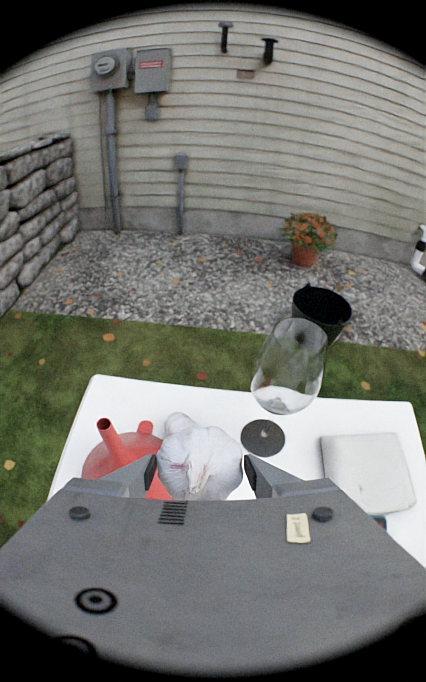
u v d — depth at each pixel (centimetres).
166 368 150.4
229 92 165.7
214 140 196.0
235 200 232.4
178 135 194.3
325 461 42.1
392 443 43.4
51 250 217.0
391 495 37.0
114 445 30.2
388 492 37.4
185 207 240.4
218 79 158.0
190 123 186.6
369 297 206.5
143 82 152.9
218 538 6.5
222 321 177.1
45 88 154.2
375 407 51.3
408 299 210.7
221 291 197.7
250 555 5.7
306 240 199.9
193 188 227.1
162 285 199.3
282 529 6.8
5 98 152.6
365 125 169.1
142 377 145.4
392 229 230.0
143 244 239.9
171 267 215.6
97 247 235.6
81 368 146.3
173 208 241.6
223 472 15.5
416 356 166.0
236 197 229.9
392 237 235.1
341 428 48.1
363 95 150.7
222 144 197.9
